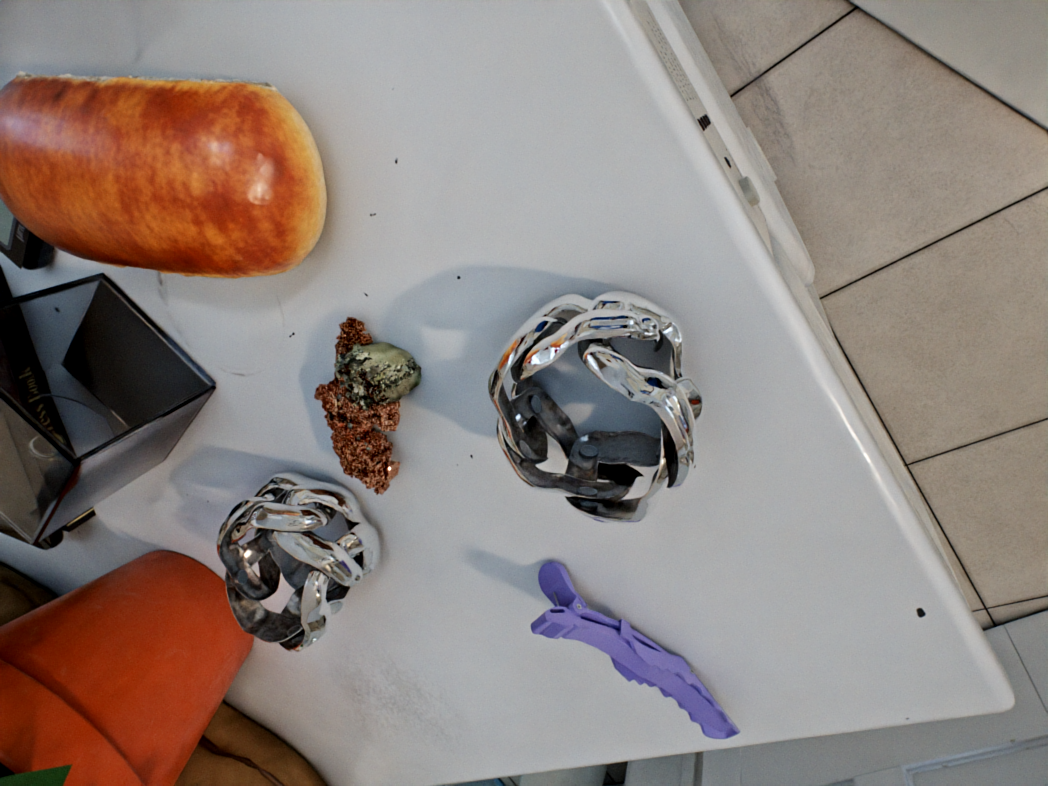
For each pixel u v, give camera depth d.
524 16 0.186
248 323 0.276
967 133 0.847
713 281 0.203
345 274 0.248
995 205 0.873
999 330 0.941
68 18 0.236
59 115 0.195
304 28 0.208
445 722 0.368
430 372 0.256
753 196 0.260
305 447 0.300
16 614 0.422
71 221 0.208
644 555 0.263
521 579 0.293
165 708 0.310
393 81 0.207
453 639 0.330
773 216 0.400
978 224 0.890
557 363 0.235
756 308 0.202
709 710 0.273
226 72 0.225
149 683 0.307
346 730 0.410
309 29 0.208
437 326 0.245
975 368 0.975
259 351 0.282
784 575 0.245
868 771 1.120
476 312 0.236
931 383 1.006
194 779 0.398
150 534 0.379
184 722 0.321
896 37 0.825
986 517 1.076
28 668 0.279
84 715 0.277
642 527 0.257
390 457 0.276
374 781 0.429
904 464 1.081
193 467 0.336
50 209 0.207
